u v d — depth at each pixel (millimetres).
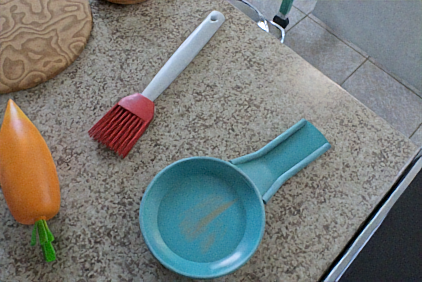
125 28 424
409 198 357
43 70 377
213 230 324
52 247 303
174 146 363
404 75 1594
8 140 307
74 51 392
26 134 313
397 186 370
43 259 307
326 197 353
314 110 396
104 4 437
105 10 433
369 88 1575
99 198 334
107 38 415
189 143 366
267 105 394
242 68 413
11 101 335
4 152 303
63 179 339
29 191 293
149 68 402
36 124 361
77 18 411
